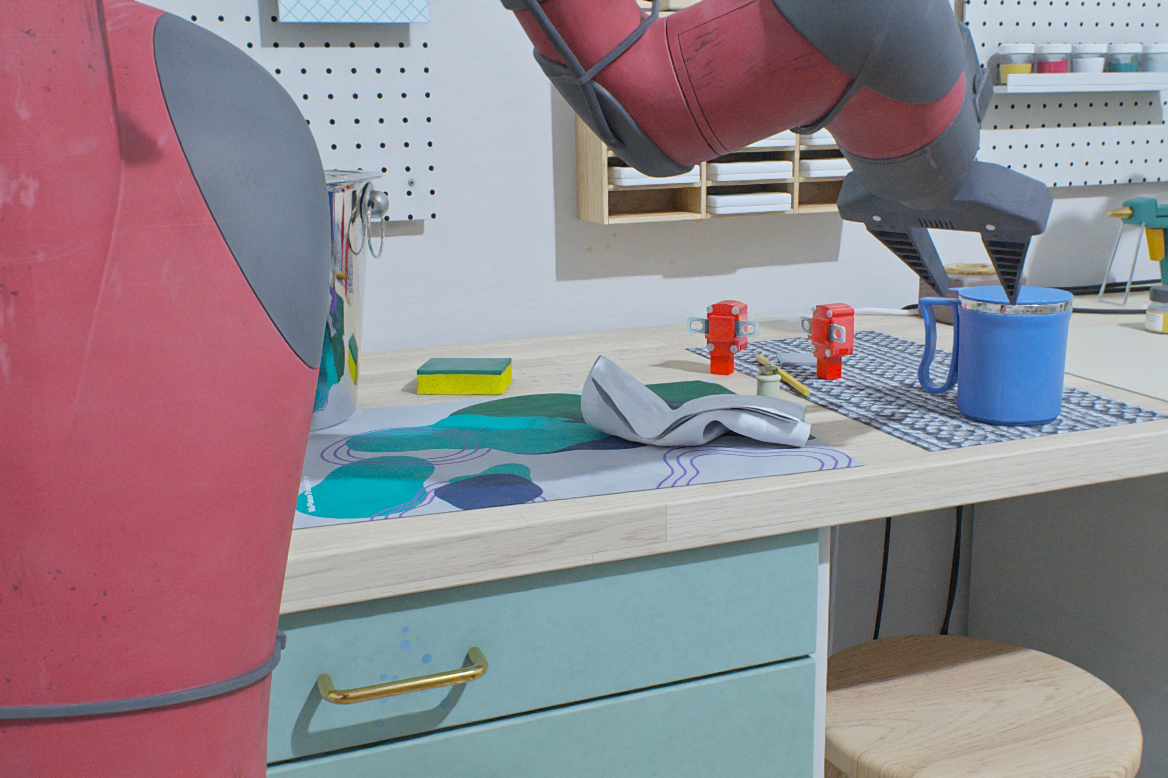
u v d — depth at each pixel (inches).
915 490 33.87
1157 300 51.15
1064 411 39.13
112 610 13.75
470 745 30.97
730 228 57.12
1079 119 62.01
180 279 14.43
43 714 13.47
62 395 13.56
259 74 16.78
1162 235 59.33
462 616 30.15
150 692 14.05
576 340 52.83
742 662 33.51
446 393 43.18
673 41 25.74
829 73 24.87
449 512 30.61
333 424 38.94
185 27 16.66
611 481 32.76
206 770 14.78
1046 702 41.43
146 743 14.10
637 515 30.82
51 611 13.50
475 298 53.29
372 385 44.93
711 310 44.86
